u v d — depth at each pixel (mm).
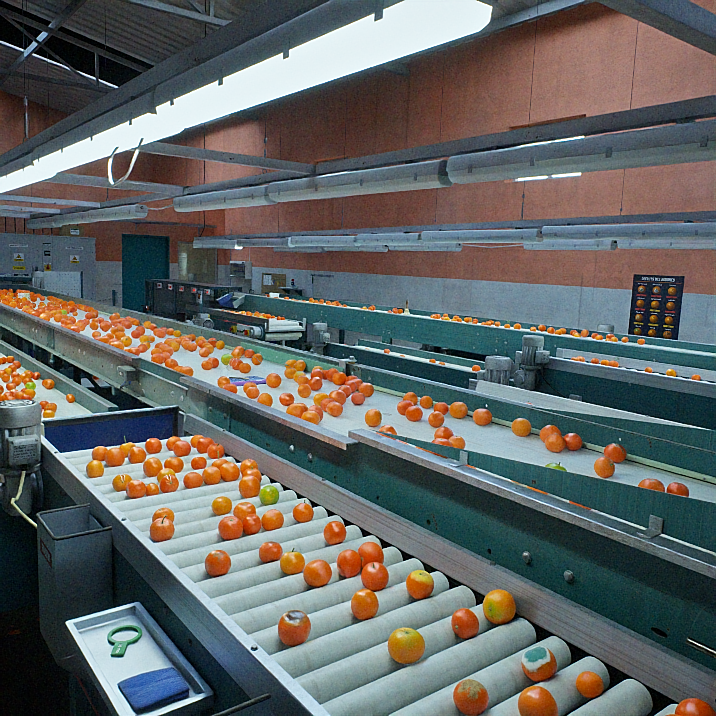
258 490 1847
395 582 1420
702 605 1077
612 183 7061
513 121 8048
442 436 1929
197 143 15113
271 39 1132
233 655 1054
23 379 4123
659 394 3698
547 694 969
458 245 7005
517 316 8154
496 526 1418
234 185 3768
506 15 7701
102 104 1946
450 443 1800
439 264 9175
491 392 3437
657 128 1795
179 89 1439
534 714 955
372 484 1752
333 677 1062
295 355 3208
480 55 8402
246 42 1211
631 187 6894
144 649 1255
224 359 3208
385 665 1117
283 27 1106
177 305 10956
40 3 9983
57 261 11969
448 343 5706
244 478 1848
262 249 13024
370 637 1194
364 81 10259
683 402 3593
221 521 1571
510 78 8050
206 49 1390
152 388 2999
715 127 1668
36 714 2576
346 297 10920
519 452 1908
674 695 1027
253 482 1840
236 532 1557
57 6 10031
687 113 1747
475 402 2331
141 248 13347
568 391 4167
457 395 2399
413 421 2229
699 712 944
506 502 1393
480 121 8459
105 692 1098
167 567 1271
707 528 1078
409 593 1329
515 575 1296
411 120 9469
